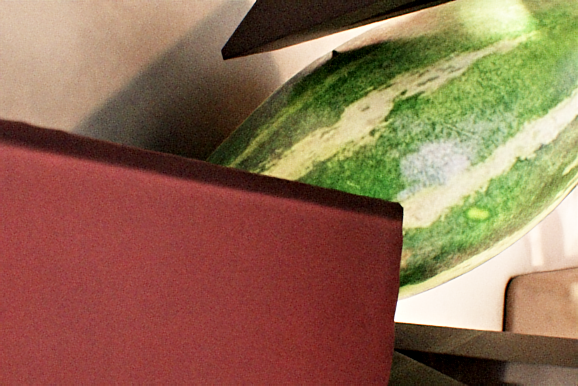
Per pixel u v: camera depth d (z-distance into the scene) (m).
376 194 0.131
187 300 0.087
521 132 0.131
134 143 0.149
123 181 0.081
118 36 0.146
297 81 0.143
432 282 0.142
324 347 0.103
